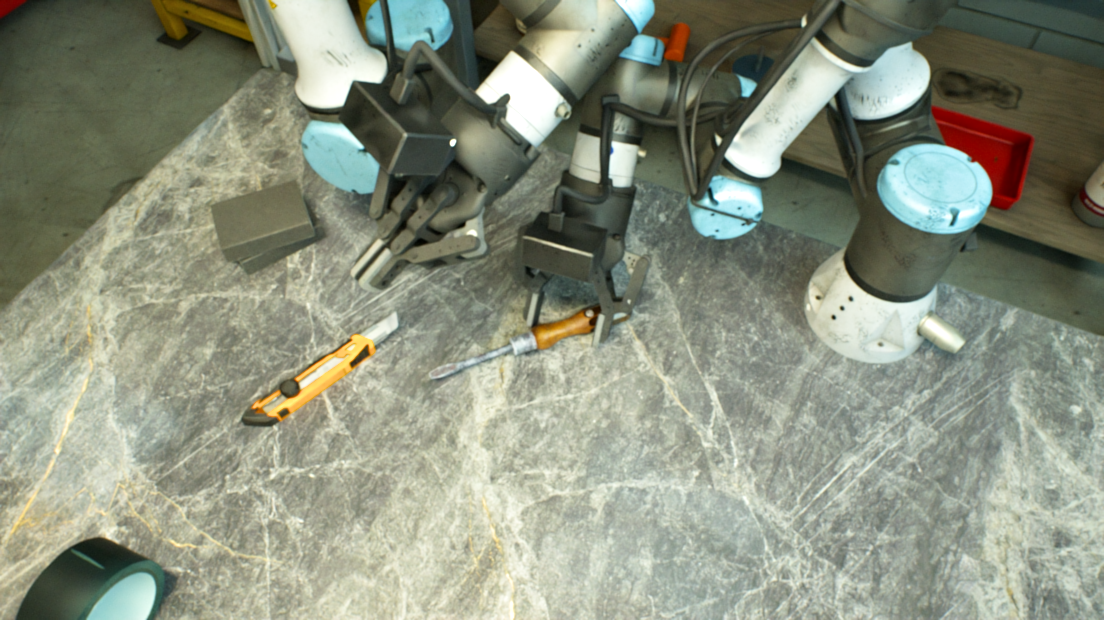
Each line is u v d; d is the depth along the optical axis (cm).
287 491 73.8
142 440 77.0
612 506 72.4
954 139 166.1
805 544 70.1
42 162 198.7
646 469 74.4
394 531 71.4
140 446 76.7
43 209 189.6
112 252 90.6
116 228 92.7
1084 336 81.8
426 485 73.9
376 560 70.0
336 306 85.7
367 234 91.5
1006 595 67.3
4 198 191.9
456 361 81.5
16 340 84.0
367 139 52.2
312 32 67.5
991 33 196.0
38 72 218.9
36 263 180.2
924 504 72.0
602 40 57.3
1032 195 157.3
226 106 104.5
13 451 76.6
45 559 70.6
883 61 67.8
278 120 102.8
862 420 76.9
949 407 77.5
